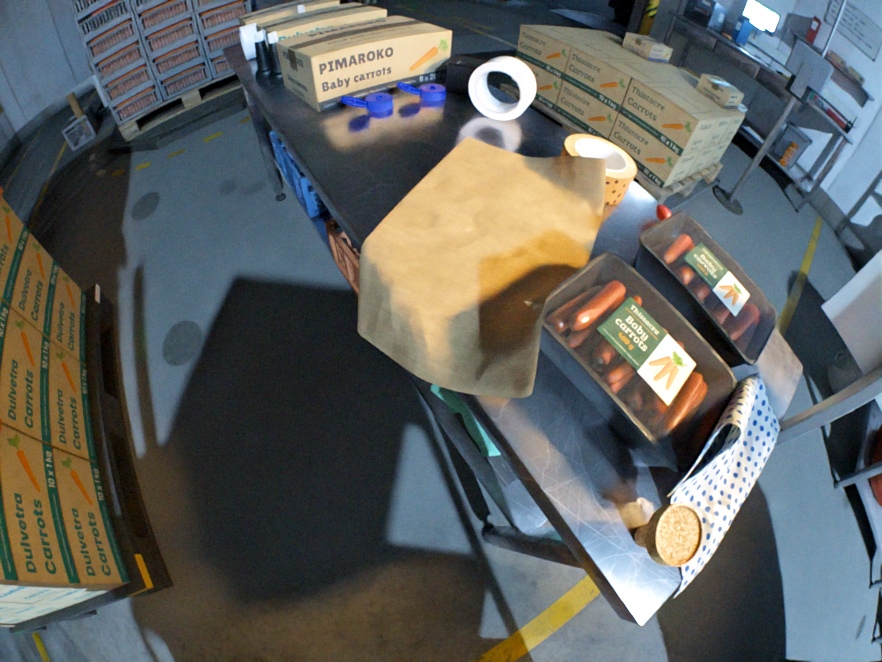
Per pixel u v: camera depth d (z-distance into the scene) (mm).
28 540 338
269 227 1410
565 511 259
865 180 1373
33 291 675
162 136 1794
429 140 501
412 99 577
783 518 836
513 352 288
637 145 1386
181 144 1821
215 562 786
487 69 476
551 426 295
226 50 844
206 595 730
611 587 227
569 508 260
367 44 487
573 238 406
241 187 1553
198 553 790
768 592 697
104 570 527
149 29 1284
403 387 1088
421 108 558
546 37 1421
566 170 437
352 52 484
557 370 321
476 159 478
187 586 733
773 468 942
